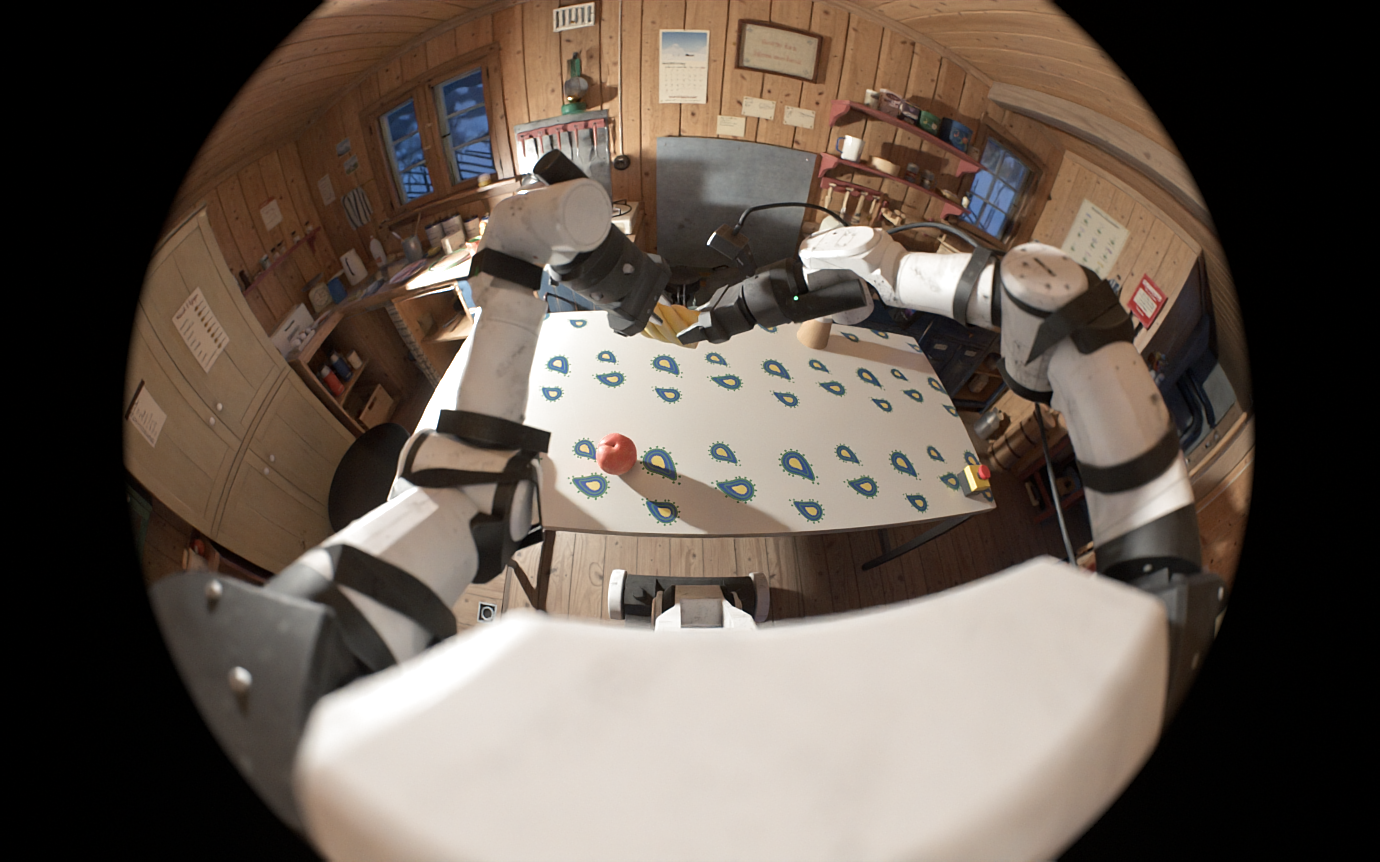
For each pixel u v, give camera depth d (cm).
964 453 72.3
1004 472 158.7
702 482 65.6
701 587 66.5
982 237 126.6
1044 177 69.6
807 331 89.7
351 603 7.6
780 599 120.5
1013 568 118.6
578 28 53.8
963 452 72.5
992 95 45.7
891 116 73.8
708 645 5.3
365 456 113.6
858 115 88.4
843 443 72.6
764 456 69.7
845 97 81.7
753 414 76.3
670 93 88.5
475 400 23.5
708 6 48.8
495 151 99.7
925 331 130.9
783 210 136.9
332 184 70.1
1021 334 15.2
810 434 73.7
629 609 100.2
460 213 123.4
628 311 37.8
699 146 110.1
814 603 119.1
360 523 12.1
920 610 5.6
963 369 150.9
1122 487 6.0
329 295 104.6
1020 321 14.6
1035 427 125.3
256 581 49.0
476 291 23.1
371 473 108.7
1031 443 131.0
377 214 103.4
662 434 72.0
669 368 84.1
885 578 124.0
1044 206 87.4
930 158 96.7
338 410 114.1
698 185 127.3
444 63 46.9
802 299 34.9
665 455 68.9
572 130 98.4
